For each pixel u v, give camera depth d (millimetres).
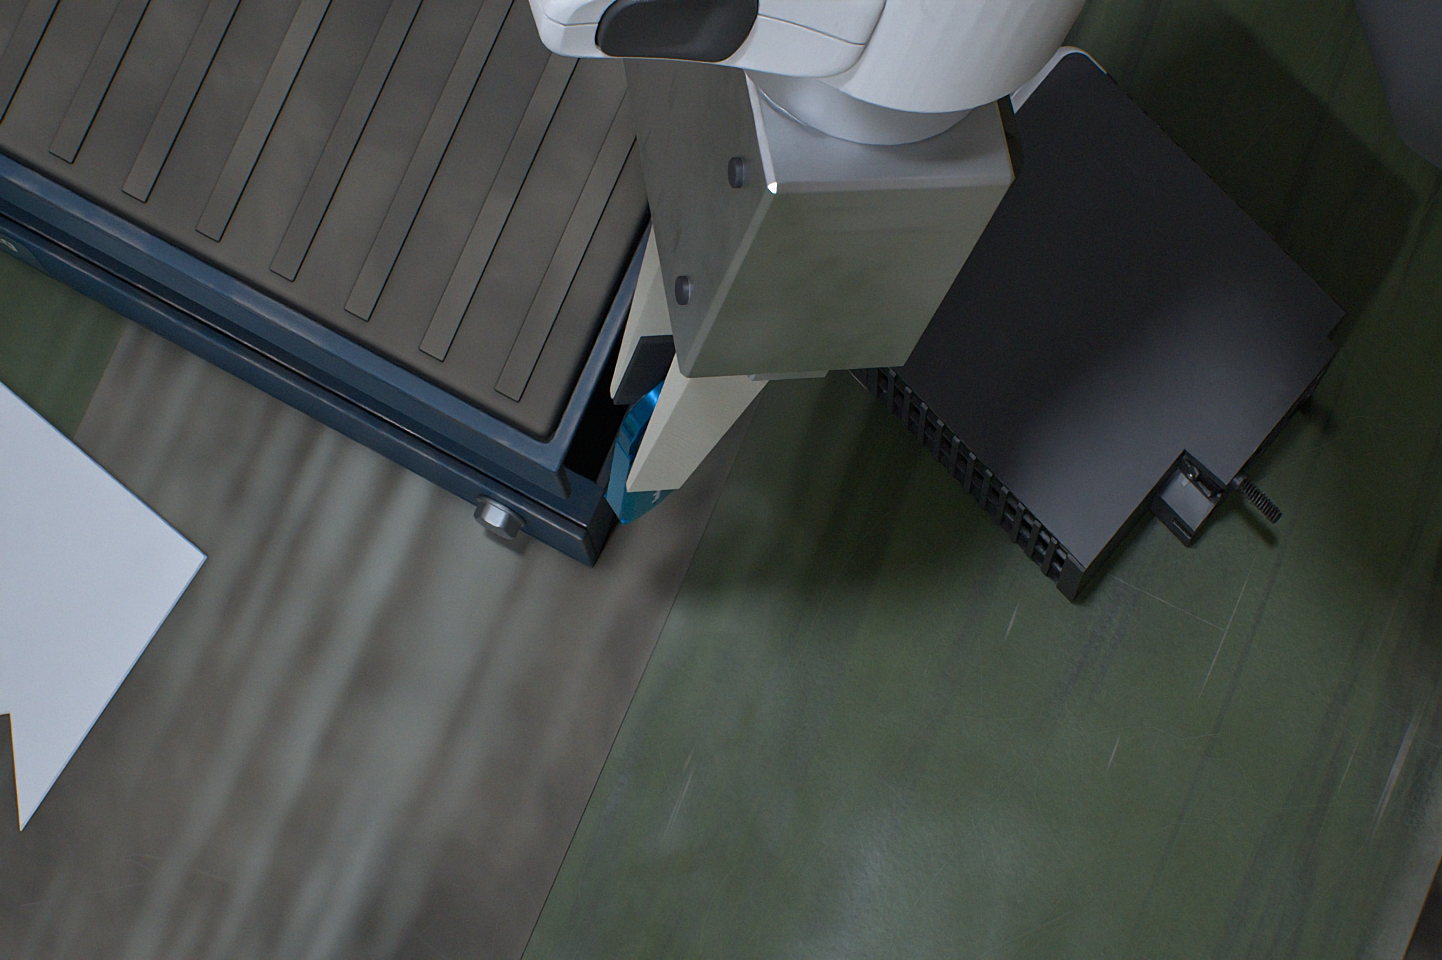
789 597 958
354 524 968
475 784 950
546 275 841
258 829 951
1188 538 945
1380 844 935
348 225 848
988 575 956
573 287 841
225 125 855
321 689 958
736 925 939
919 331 704
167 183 852
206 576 967
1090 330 922
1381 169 976
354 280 844
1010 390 919
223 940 944
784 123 643
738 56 607
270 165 852
